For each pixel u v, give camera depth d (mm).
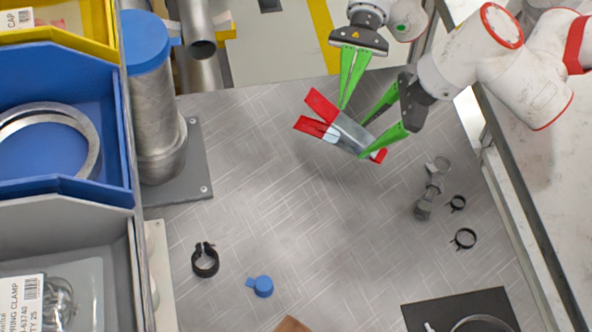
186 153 1334
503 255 1261
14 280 649
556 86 1039
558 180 1382
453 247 1266
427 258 1252
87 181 652
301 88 1441
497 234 1283
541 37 1084
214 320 1176
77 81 765
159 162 1223
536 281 2116
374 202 1307
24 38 727
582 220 1337
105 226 677
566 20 1086
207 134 1371
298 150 1361
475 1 1631
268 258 1239
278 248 1250
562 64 1060
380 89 1448
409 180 1336
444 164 1358
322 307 1196
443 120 1413
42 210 633
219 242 1251
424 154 1368
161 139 1194
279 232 1266
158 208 1282
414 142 1382
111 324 663
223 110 1403
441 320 1187
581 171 1395
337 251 1252
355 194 1315
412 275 1233
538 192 1366
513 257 1260
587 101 1489
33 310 634
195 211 1282
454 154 1371
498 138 1464
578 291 1260
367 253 1252
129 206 698
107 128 771
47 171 747
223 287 1207
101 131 777
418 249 1260
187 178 1306
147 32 1058
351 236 1268
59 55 729
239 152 1353
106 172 748
